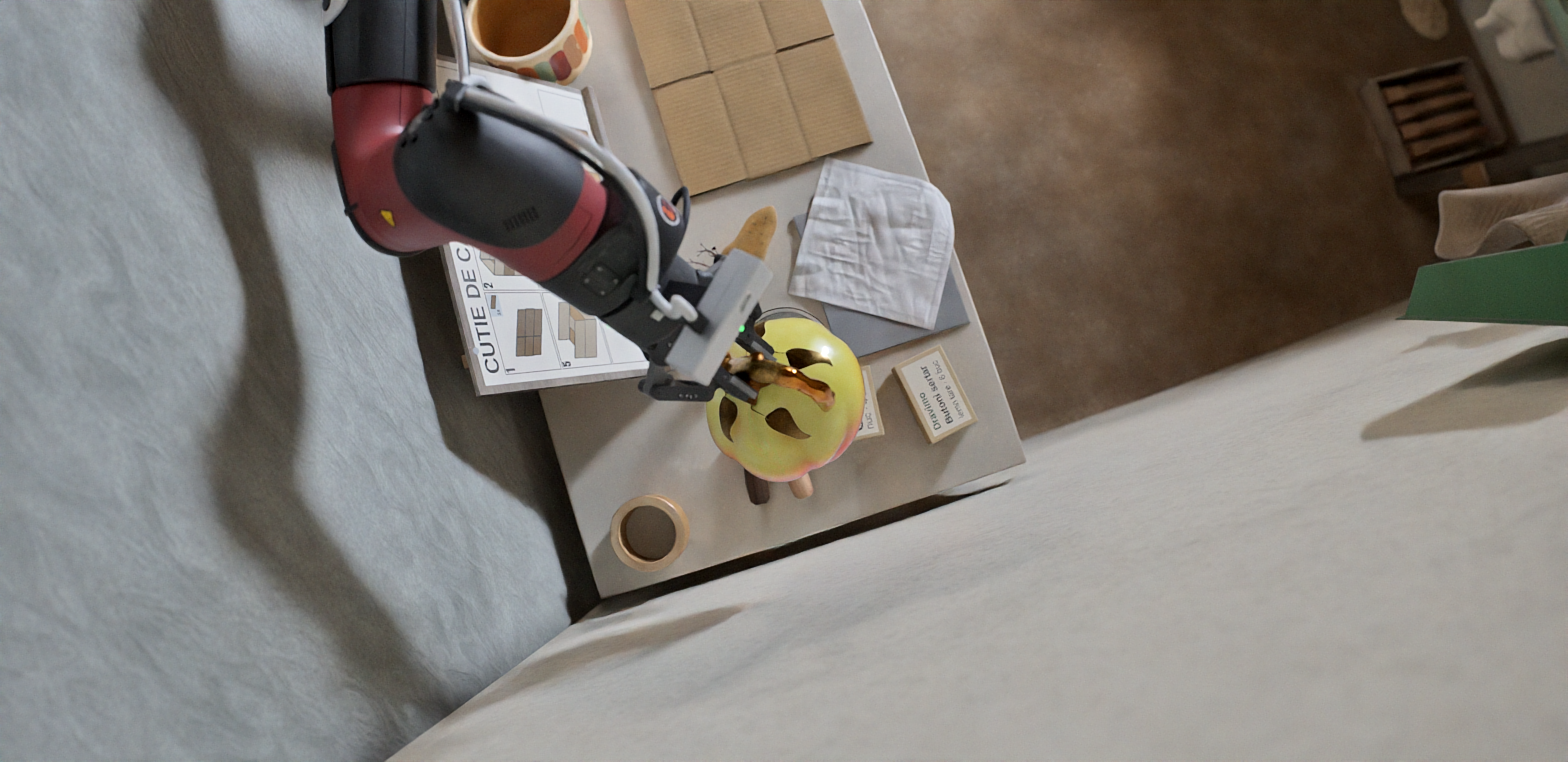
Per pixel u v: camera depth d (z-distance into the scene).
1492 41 1.973
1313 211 1.977
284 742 0.447
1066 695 0.318
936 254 1.157
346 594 0.583
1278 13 2.037
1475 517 0.313
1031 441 1.780
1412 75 1.998
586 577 1.239
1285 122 2.002
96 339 0.389
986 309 1.946
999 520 0.839
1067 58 2.015
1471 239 0.893
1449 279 0.544
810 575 0.889
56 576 0.314
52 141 0.376
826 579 0.827
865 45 1.197
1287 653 0.272
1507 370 0.577
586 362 1.010
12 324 0.324
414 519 0.742
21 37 0.353
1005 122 1.995
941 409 1.101
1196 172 1.985
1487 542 0.281
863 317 1.149
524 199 0.493
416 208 0.493
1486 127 1.971
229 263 0.551
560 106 1.119
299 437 0.587
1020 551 0.644
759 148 1.172
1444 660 0.213
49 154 0.372
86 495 0.352
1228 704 0.253
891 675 0.429
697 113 1.177
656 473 1.131
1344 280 1.958
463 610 0.780
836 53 1.187
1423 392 0.645
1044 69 2.011
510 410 1.138
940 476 1.131
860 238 1.160
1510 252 0.474
